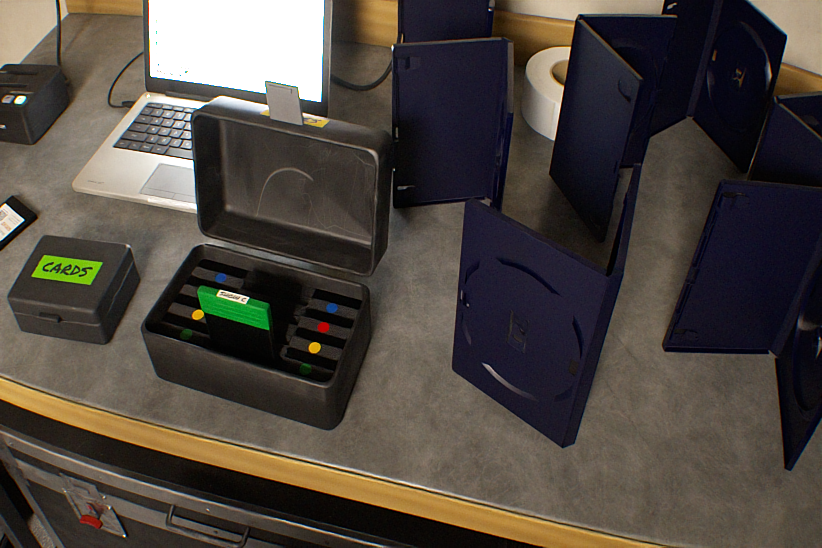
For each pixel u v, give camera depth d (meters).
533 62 0.964
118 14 1.181
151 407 0.627
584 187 0.796
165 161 0.862
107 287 0.666
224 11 0.914
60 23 1.061
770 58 0.797
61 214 0.812
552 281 0.510
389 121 0.958
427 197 0.832
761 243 0.594
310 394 0.580
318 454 0.597
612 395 0.644
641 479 0.584
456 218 0.817
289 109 0.609
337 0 1.073
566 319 0.520
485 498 0.571
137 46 1.100
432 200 0.836
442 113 0.760
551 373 0.563
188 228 0.797
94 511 0.982
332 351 0.616
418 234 0.796
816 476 0.578
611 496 0.573
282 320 0.657
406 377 0.654
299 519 0.854
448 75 0.732
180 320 0.639
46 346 0.673
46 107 0.920
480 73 0.737
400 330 0.695
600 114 0.735
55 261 0.688
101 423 0.635
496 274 0.548
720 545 0.541
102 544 1.077
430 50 0.711
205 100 0.957
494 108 0.767
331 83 1.025
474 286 0.574
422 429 0.615
